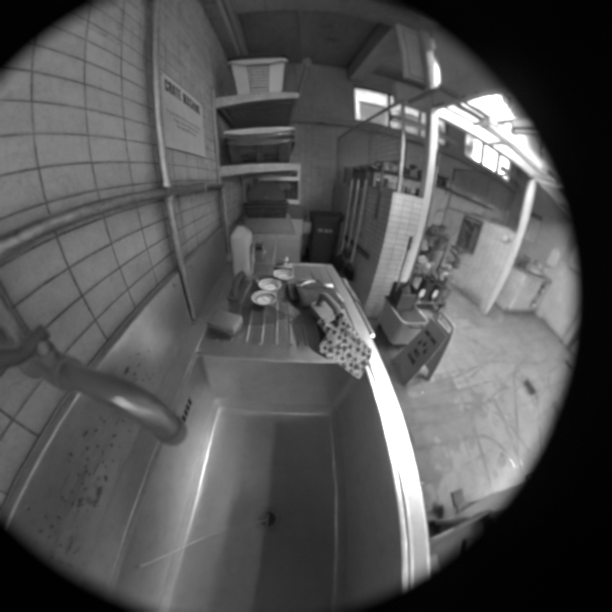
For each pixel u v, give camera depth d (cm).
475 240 168.0
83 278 23.5
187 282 55.2
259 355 50.9
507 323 127.9
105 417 23.7
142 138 30.4
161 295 43.7
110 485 19.8
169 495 27.8
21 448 9.3
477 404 73.5
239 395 61.2
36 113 8.4
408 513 13.2
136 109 25.5
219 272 92.7
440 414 82.0
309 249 299.9
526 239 130.1
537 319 106.4
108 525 14.0
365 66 110.6
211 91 59.6
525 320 117.7
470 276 186.5
